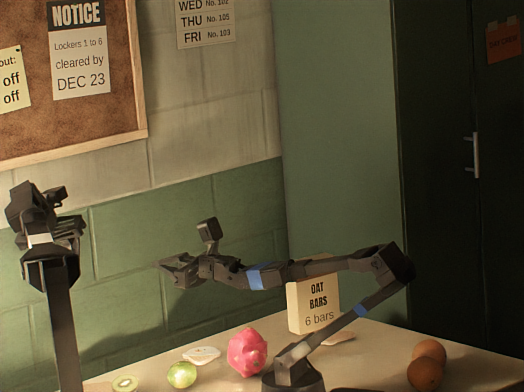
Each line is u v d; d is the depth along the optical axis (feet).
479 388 10.081
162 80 12.616
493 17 13.097
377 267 9.158
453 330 13.256
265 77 13.392
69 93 11.940
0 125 11.560
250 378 10.593
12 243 11.817
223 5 12.955
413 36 12.444
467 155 13.093
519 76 13.437
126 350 12.712
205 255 9.785
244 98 13.255
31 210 9.469
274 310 13.818
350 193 13.045
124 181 12.479
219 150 13.134
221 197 13.214
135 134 12.405
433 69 12.660
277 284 9.494
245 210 13.424
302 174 13.474
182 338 13.113
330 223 13.327
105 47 12.119
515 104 13.449
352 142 12.890
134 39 12.280
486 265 13.454
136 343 12.775
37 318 12.064
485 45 13.072
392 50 12.305
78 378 8.739
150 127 12.592
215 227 9.768
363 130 12.755
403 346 11.005
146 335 12.838
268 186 13.576
